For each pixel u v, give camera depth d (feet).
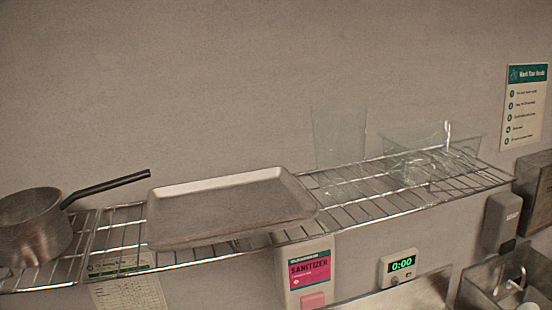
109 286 2.976
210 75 2.704
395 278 3.784
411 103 3.305
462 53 3.309
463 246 4.214
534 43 3.578
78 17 2.285
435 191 3.558
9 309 2.765
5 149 2.387
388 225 3.691
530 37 3.532
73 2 2.240
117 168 2.709
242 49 2.712
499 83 3.577
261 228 2.189
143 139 2.703
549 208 3.961
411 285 4.026
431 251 4.042
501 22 3.344
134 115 2.627
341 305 3.777
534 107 3.855
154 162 2.784
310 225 3.302
